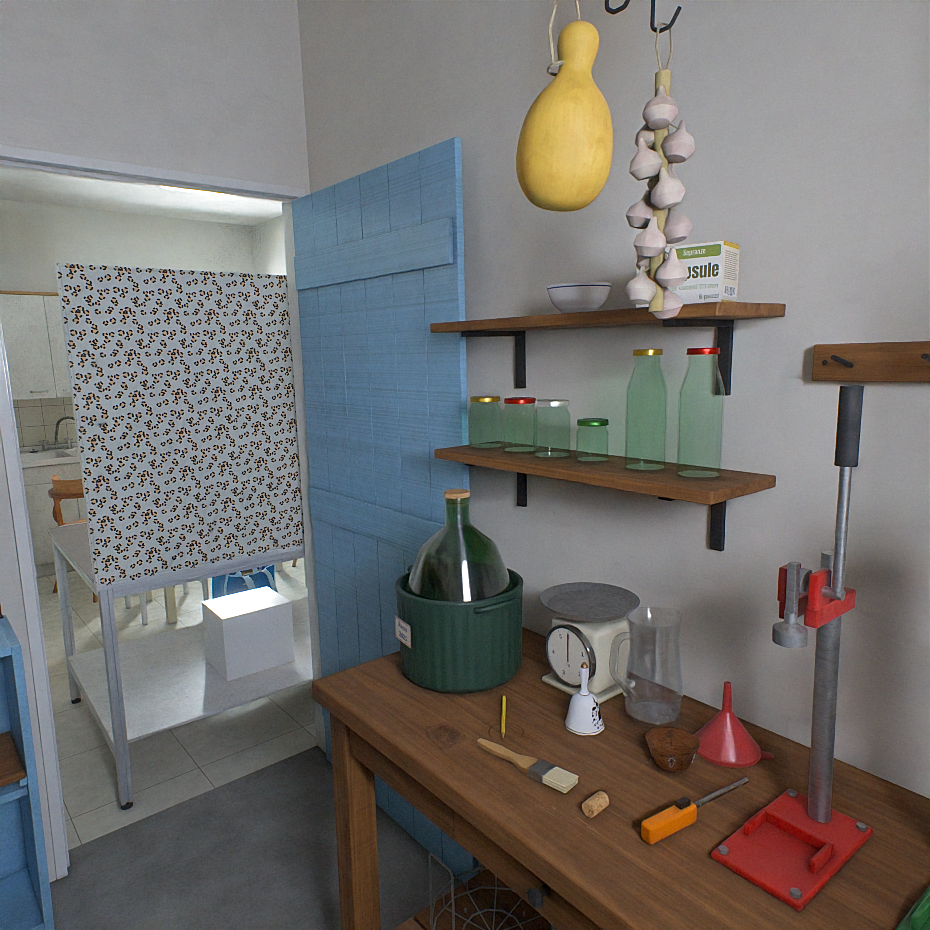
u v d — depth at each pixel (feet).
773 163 3.960
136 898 6.891
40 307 16.812
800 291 3.928
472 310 6.086
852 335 3.751
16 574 6.631
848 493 2.938
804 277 3.903
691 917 2.970
